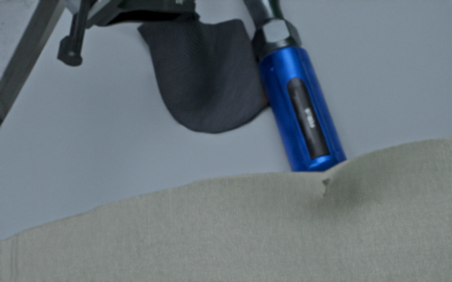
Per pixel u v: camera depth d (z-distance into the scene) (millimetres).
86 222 586
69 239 580
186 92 604
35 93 636
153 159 609
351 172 563
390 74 638
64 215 591
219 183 581
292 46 604
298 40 620
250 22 662
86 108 629
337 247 574
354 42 652
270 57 600
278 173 565
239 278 565
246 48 631
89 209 593
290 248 574
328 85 635
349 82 636
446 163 591
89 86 638
